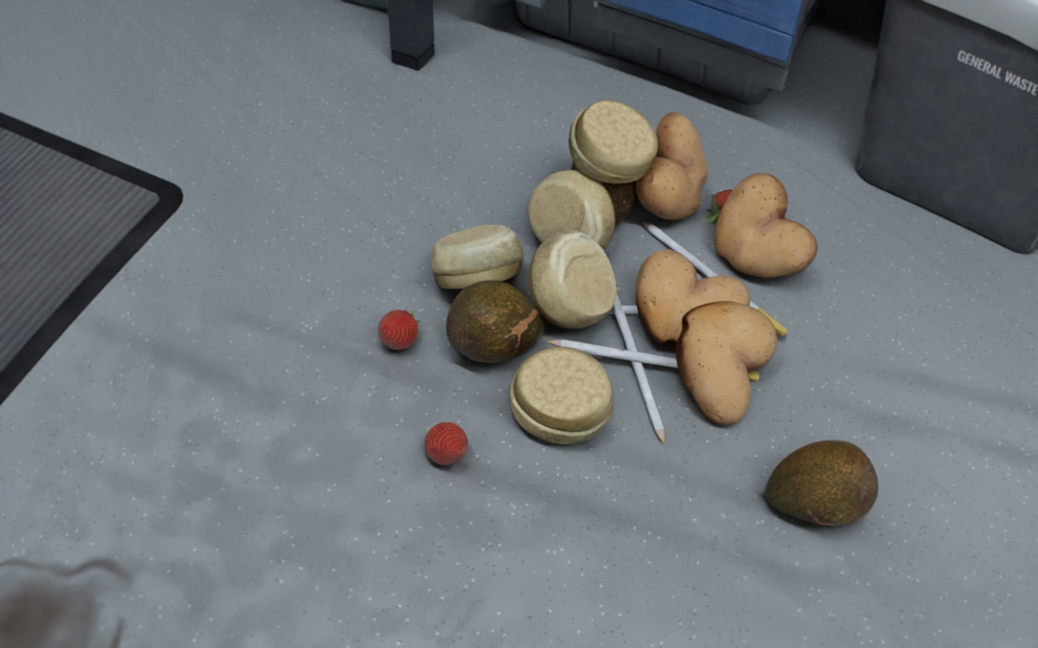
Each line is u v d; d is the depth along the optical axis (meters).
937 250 1.077
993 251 1.079
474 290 0.922
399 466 0.897
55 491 0.866
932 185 1.083
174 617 0.798
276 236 1.065
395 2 1.176
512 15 1.322
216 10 1.330
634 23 1.159
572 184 0.990
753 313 0.924
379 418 0.928
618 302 0.998
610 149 0.980
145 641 0.782
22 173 1.118
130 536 0.842
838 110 1.221
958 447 0.917
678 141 1.041
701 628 0.806
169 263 1.039
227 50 1.271
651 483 0.892
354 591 0.821
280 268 1.037
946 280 1.049
